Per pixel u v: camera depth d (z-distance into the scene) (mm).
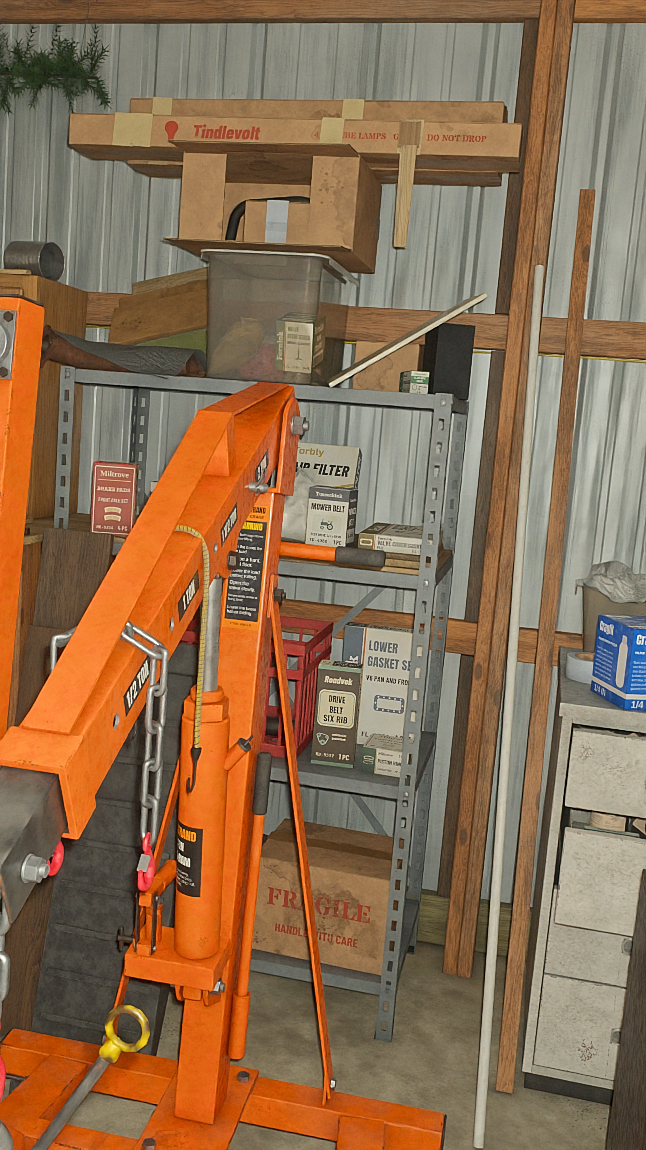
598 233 2646
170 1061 2005
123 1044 762
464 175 2343
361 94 2727
